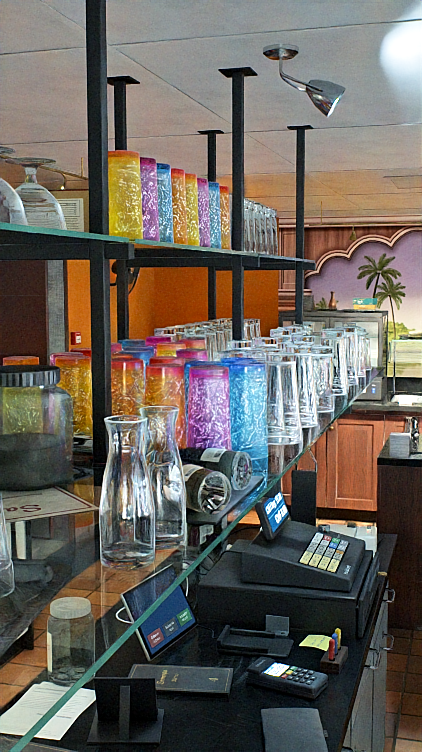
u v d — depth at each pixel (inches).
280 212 267.46
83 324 247.37
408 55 80.08
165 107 104.08
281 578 88.56
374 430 254.67
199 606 90.08
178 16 68.07
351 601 85.58
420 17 68.42
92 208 54.55
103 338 55.24
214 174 121.74
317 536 97.05
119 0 64.11
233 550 100.77
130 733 67.85
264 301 291.89
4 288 237.52
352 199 224.46
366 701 97.90
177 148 136.64
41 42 75.39
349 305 284.23
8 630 27.61
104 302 55.01
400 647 171.46
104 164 54.36
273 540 94.01
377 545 116.31
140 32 72.45
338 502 259.84
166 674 77.42
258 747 66.08
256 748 65.94
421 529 177.07
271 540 93.94
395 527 178.49
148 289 296.67
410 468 176.41
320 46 76.95
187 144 132.62
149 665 79.24
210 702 73.17
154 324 303.30
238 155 86.60
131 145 133.45
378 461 177.98
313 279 286.60
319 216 283.94
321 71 86.22
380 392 259.32
